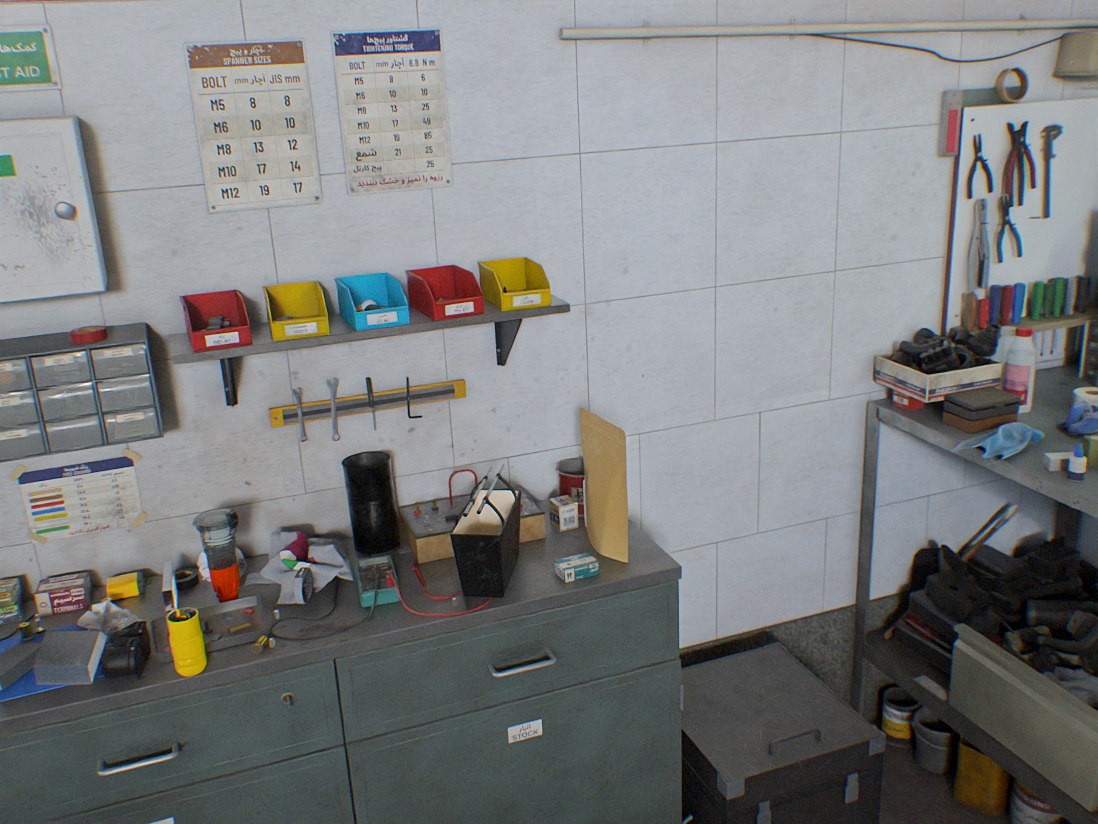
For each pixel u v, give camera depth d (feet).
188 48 6.251
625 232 7.627
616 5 7.116
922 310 8.804
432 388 7.389
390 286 6.959
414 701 6.396
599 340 7.807
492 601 6.527
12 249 5.856
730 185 7.821
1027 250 8.934
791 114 7.830
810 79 7.802
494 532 7.043
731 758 7.267
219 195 6.556
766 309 8.251
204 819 6.113
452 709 6.511
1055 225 8.964
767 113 7.757
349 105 6.676
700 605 8.874
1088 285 9.043
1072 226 9.035
